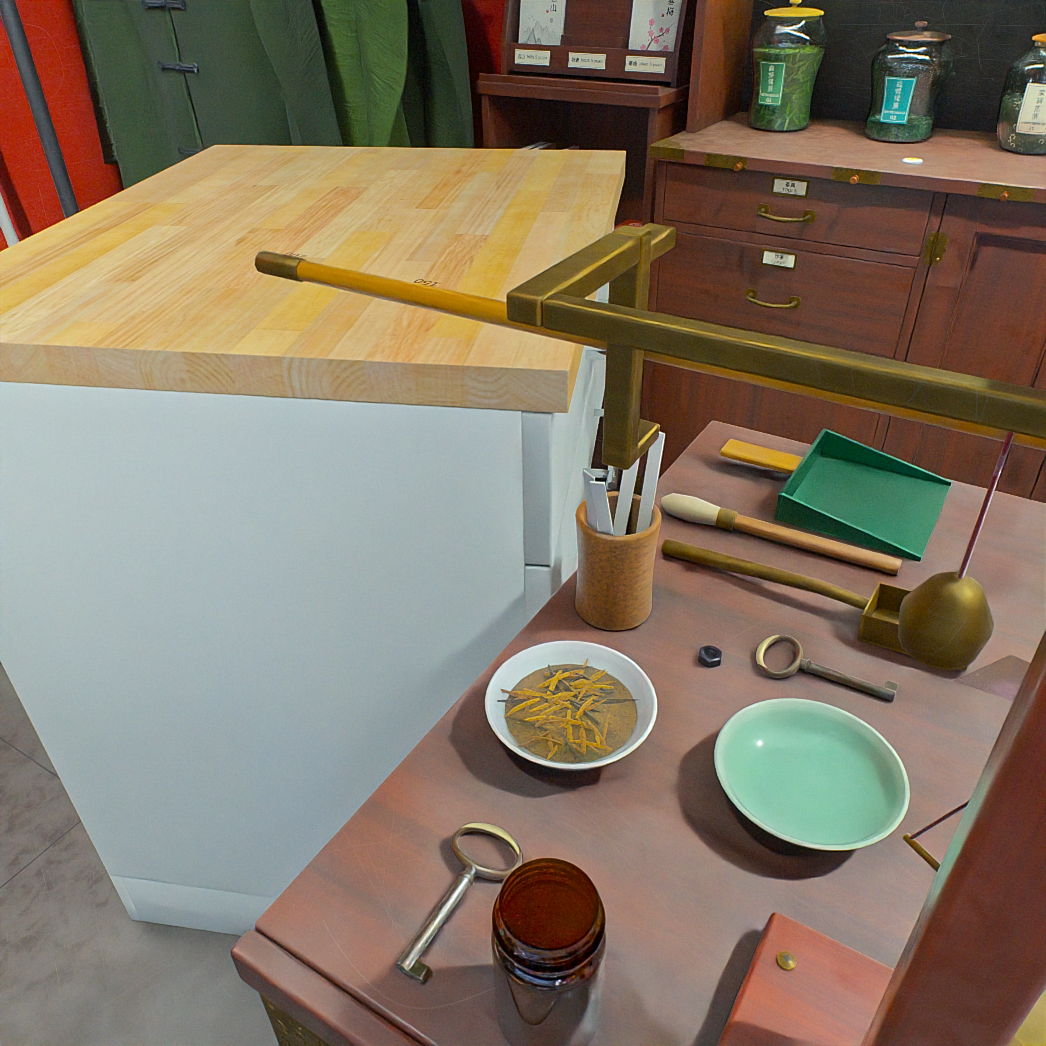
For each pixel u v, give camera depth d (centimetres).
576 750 43.6
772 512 62.9
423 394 70.3
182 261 90.3
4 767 153.9
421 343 71.8
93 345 72.8
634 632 52.7
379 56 152.1
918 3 161.1
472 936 37.2
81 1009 119.3
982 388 12.6
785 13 158.6
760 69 164.7
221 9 138.3
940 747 45.1
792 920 35.9
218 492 79.6
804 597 55.1
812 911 37.8
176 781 107.3
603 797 42.9
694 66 163.6
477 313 23.3
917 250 147.7
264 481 78.0
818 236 155.1
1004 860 14.8
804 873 39.3
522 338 72.3
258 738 99.7
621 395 21.1
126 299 81.5
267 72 144.1
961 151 153.3
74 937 127.8
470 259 89.1
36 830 143.1
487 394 69.4
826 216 152.7
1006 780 14.0
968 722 46.4
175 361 72.2
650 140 171.1
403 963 35.7
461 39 167.1
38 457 80.5
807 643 51.6
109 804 112.6
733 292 168.8
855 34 168.8
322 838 109.5
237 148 134.6
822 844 38.3
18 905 132.2
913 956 17.5
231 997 120.3
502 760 44.9
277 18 133.4
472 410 70.5
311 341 72.6
